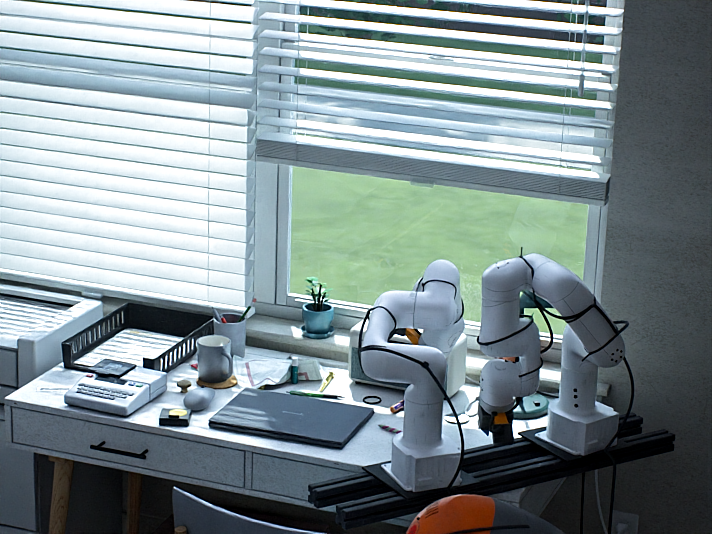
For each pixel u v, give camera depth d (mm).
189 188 4602
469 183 4274
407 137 4325
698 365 4194
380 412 4186
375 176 4359
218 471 4038
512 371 3783
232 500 4780
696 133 4041
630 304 4213
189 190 4598
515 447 3918
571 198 4190
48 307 4675
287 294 4647
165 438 4066
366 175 4367
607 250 4197
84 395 4148
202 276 4645
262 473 3996
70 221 4756
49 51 4601
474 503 2022
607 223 4178
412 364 3639
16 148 4762
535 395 4269
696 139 4045
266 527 3462
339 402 4186
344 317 4595
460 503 2017
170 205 4626
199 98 4493
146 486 4870
